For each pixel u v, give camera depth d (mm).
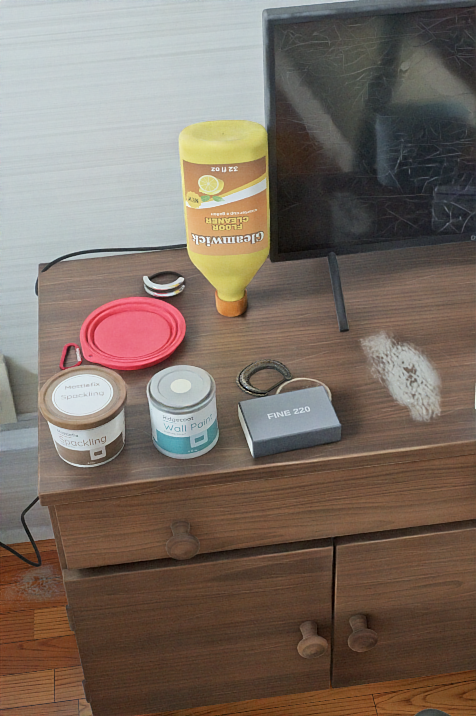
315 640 1398
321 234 1396
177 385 1226
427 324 1403
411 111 1302
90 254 1573
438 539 1358
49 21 1352
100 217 1537
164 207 1539
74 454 1228
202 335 1405
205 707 1638
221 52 1406
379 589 1405
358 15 1219
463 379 1325
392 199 1376
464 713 1614
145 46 1388
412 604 1434
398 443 1250
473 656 1526
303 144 1312
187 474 1228
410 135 1322
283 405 1267
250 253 1355
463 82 1287
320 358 1363
